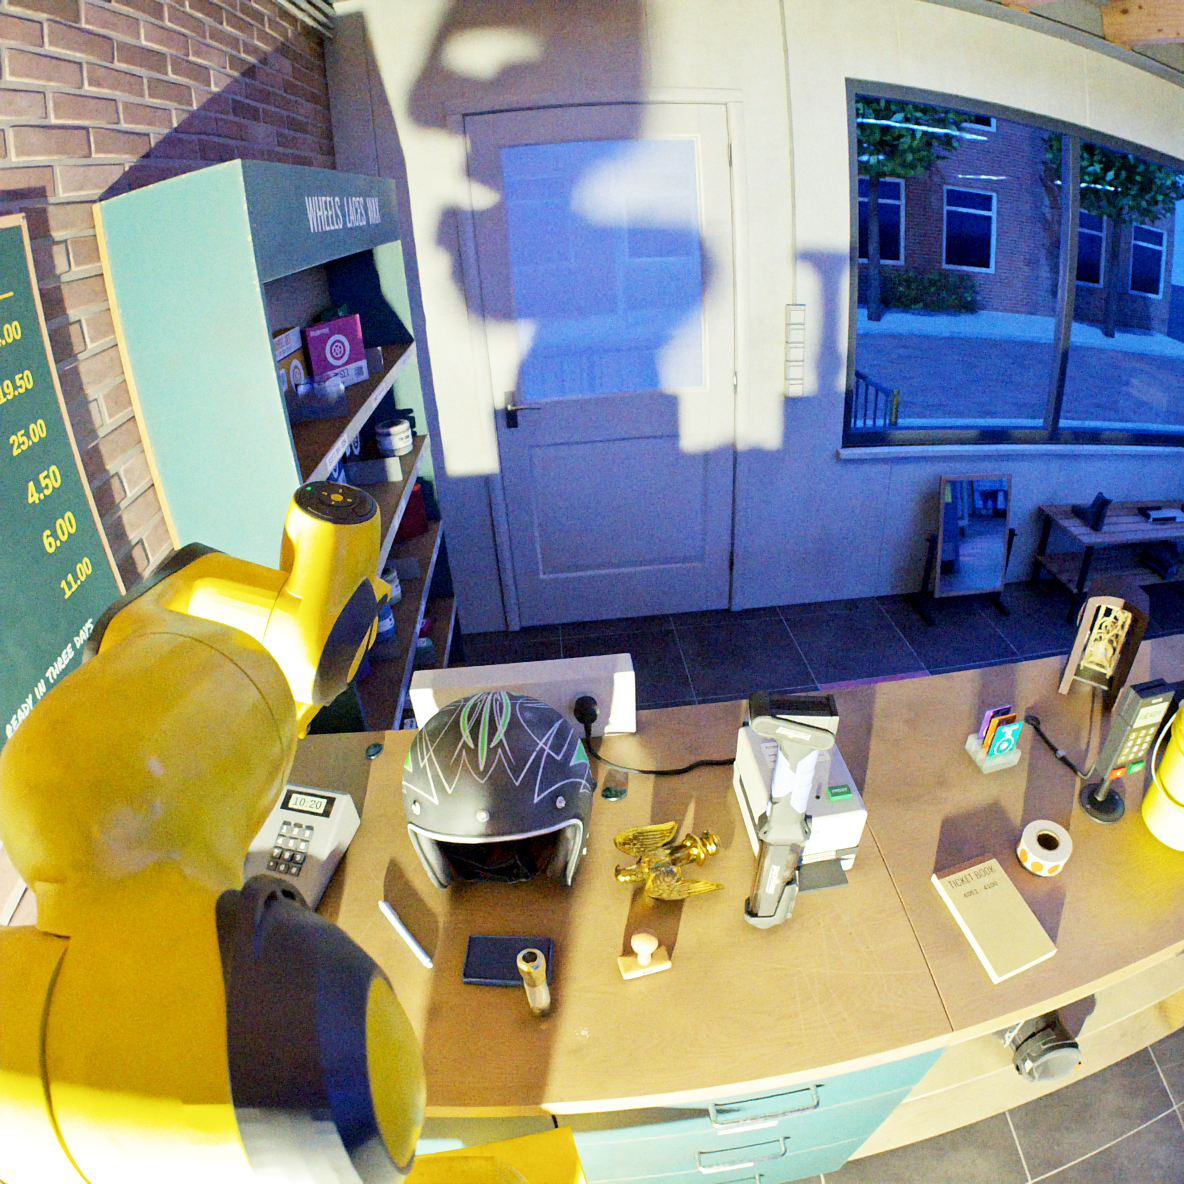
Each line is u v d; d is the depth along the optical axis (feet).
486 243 7.911
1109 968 2.223
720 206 7.745
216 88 4.015
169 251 2.962
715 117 7.159
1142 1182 2.939
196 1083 0.501
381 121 7.034
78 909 0.619
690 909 2.934
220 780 0.785
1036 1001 2.211
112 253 2.922
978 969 2.417
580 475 9.531
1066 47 6.173
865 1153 3.750
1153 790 2.788
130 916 0.628
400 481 6.604
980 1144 3.810
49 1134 0.441
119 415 3.258
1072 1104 3.820
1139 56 5.564
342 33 6.390
